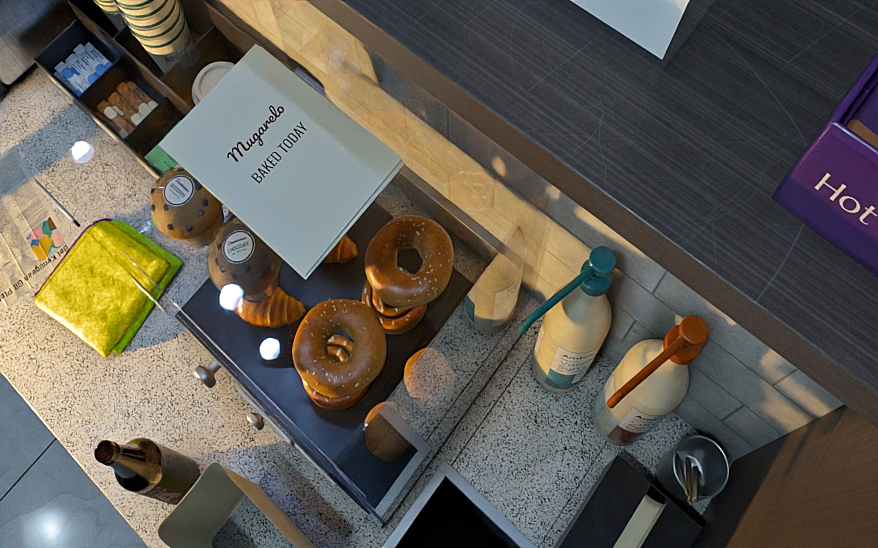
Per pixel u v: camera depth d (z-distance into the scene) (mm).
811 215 328
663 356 626
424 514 1627
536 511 892
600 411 877
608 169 352
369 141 604
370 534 893
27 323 1025
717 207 341
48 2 1139
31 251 1068
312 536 896
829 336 315
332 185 591
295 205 585
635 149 355
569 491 899
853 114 347
